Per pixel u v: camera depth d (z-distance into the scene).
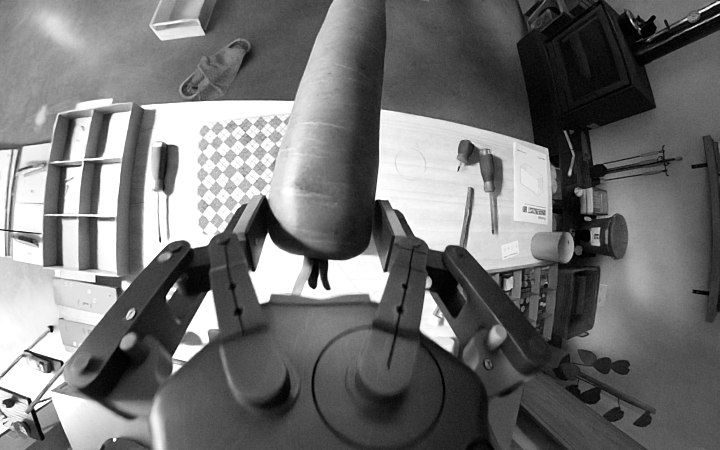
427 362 0.054
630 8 0.900
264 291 0.418
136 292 0.051
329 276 0.448
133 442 0.286
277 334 0.054
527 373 0.055
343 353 0.053
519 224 0.559
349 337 0.057
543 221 0.580
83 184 0.300
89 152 0.307
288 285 0.429
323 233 0.103
